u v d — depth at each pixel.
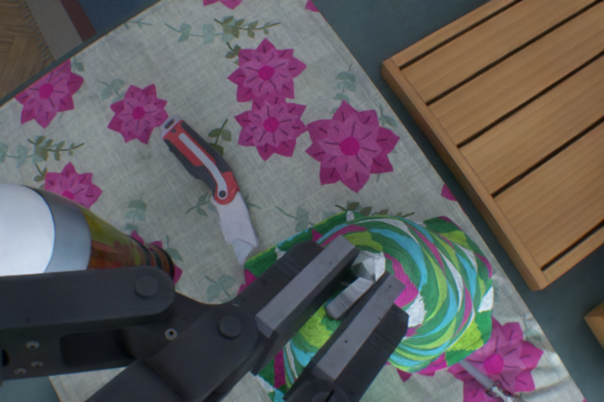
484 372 0.448
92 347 0.109
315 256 0.130
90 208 0.508
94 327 0.096
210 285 0.483
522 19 0.490
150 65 0.537
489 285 0.438
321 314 0.147
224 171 0.483
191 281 0.485
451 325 0.291
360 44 0.526
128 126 0.524
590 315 0.438
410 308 0.194
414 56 0.489
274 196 0.496
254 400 0.458
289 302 0.113
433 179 0.489
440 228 0.461
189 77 0.530
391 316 0.125
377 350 0.117
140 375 0.085
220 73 0.528
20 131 0.534
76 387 0.470
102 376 0.471
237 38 0.536
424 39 0.492
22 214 0.255
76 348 0.108
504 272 0.466
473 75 0.485
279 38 0.533
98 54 0.546
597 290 0.456
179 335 0.098
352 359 0.113
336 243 0.130
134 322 0.099
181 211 0.500
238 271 0.484
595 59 0.497
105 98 0.533
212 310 0.104
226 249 0.489
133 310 0.098
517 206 0.451
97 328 0.097
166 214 0.500
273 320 0.109
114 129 0.524
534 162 0.458
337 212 0.489
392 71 0.487
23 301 0.091
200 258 0.489
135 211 0.503
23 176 0.522
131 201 0.506
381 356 0.116
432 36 0.492
